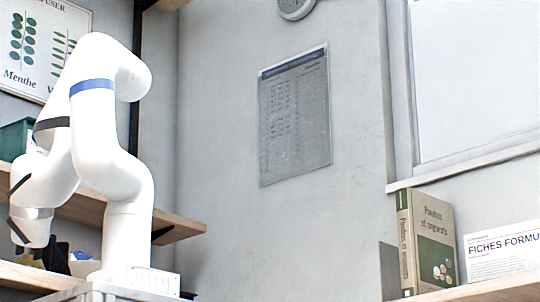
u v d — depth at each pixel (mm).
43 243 1931
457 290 1966
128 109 2854
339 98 2579
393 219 2366
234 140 2796
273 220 2618
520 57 2326
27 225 1919
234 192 2741
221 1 2992
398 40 2549
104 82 1774
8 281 1768
